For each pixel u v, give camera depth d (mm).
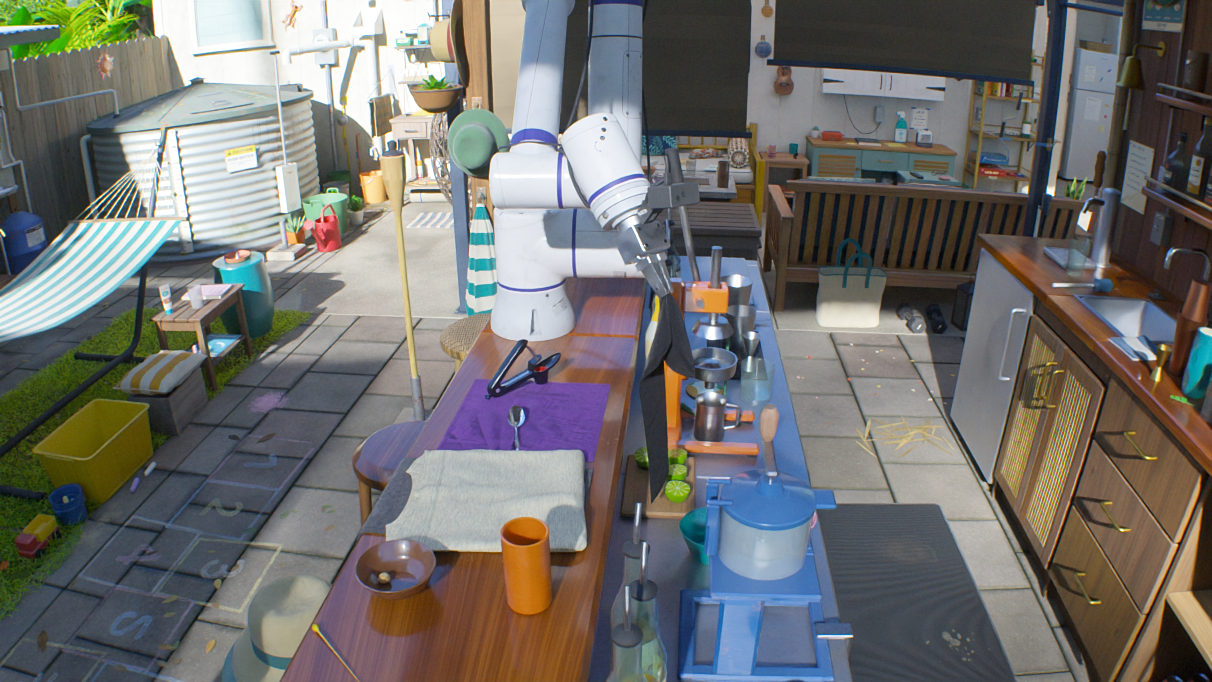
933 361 4033
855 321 4437
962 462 3126
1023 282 2619
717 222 4333
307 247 5957
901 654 2161
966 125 6698
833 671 1055
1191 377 1721
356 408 3588
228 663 1237
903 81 6432
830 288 4377
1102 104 8186
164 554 2550
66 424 2918
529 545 918
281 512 2828
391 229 6371
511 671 875
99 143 5439
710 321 1570
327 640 908
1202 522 1537
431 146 4874
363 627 933
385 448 1902
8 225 4848
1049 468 2359
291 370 3953
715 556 1060
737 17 3869
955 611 2312
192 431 3359
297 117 6107
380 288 5074
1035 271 2643
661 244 1205
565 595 999
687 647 1109
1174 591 1626
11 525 2609
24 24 6297
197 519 2757
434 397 3698
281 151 5962
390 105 7001
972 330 3146
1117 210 2632
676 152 1488
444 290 5028
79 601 2271
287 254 5612
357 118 7229
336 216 5911
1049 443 2370
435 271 5376
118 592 2339
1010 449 2693
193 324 3558
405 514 1147
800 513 990
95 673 1990
